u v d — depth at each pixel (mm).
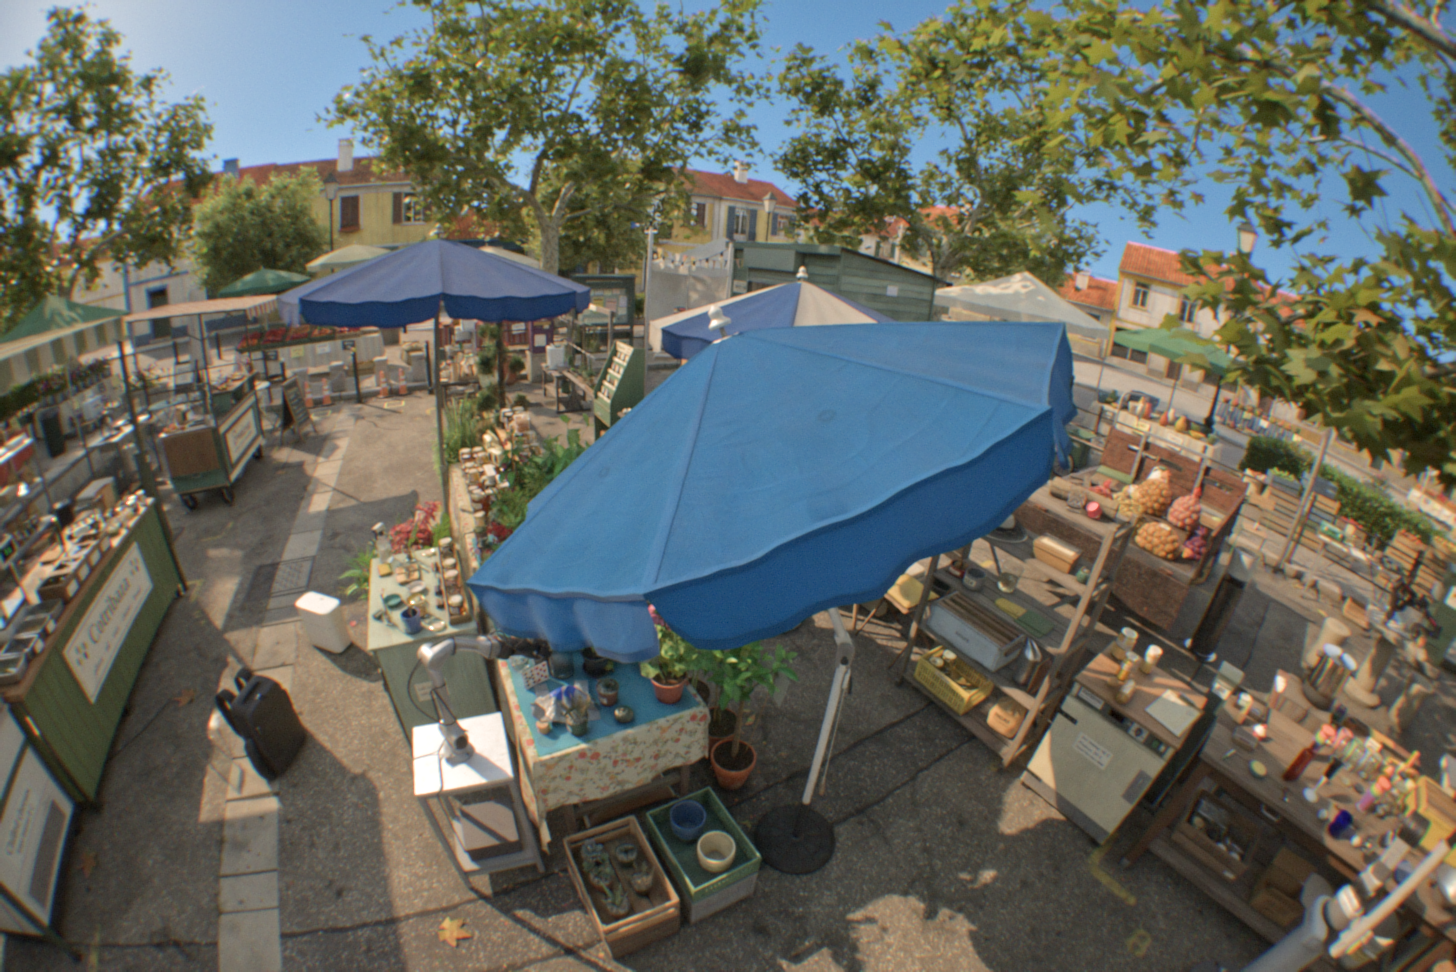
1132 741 1895
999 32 2774
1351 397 1286
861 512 775
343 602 3384
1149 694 2016
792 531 779
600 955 1623
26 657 1078
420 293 2136
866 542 780
